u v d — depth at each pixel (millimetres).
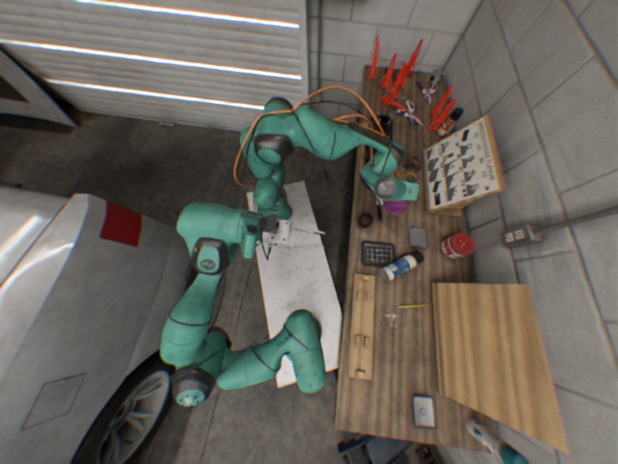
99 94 2145
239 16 1379
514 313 666
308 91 1808
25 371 687
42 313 726
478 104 1103
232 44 1538
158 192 2038
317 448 1368
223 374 600
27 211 856
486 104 1039
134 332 1024
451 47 1415
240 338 1591
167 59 1713
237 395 1459
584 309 558
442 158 1083
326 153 588
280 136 530
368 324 853
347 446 1295
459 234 937
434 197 1054
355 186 1115
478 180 889
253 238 406
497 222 876
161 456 1329
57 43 1711
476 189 885
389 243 996
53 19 1547
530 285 707
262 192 819
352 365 797
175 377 517
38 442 713
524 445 658
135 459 1144
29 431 693
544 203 698
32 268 768
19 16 1560
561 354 595
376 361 815
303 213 1211
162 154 2209
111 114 2375
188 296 538
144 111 2283
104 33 1587
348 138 579
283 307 1017
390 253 978
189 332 500
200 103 2073
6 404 651
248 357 619
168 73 1821
